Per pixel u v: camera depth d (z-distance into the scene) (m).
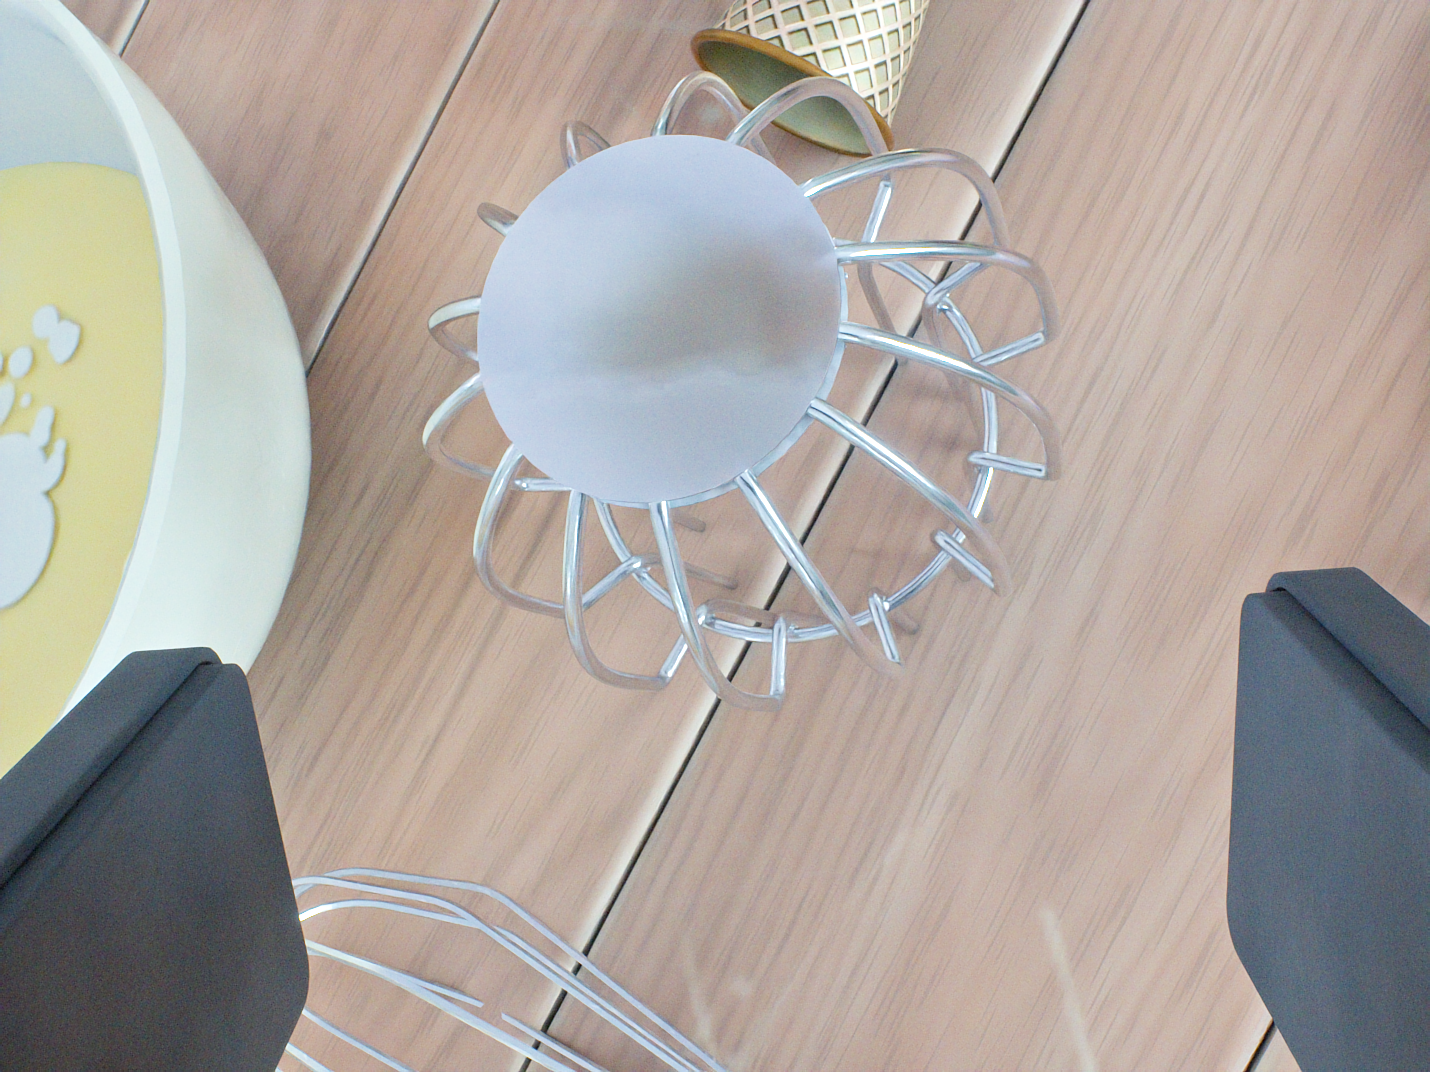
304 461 0.280
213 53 0.357
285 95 0.347
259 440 0.251
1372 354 0.254
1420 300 0.252
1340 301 0.257
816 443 0.287
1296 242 0.261
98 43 0.243
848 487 0.284
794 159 0.298
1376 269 0.256
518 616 0.305
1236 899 0.103
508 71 0.326
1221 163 0.268
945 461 0.278
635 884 0.287
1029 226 0.279
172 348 0.225
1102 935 0.255
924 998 0.264
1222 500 0.259
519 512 0.308
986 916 0.263
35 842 0.074
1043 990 0.257
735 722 0.285
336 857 0.311
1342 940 0.083
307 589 0.324
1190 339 0.265
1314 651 0.085
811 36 0.255
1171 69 0.273
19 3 0.253
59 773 0.080
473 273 0.321
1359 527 0.250
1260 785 0.096
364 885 0.263
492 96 0.326
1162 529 0.262
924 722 0.272
